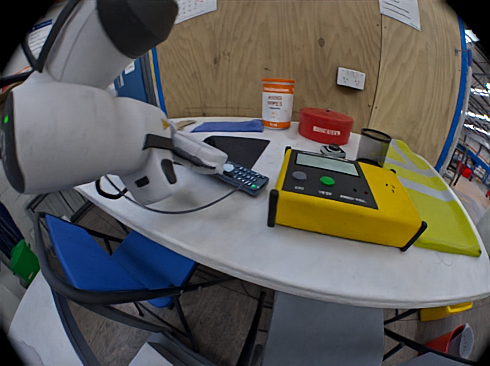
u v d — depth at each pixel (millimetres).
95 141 76
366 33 314
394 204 170
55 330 66
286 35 453
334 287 158
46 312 76
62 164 55
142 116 122
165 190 170
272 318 355
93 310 238
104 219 1226
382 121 538
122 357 435
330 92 563
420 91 350
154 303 371
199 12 429
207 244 211
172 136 209
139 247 518
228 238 218
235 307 750
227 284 852
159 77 742
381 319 296
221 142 479
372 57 378
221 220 243
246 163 370
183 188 308
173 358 410
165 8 53
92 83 74
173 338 508
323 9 311
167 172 169
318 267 180
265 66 581
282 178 215
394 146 502
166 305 373
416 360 92
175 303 377
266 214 251
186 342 588
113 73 85
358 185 201
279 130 569
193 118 808
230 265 190
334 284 161
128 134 110
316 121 443
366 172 230
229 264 190
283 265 186
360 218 171
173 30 516
